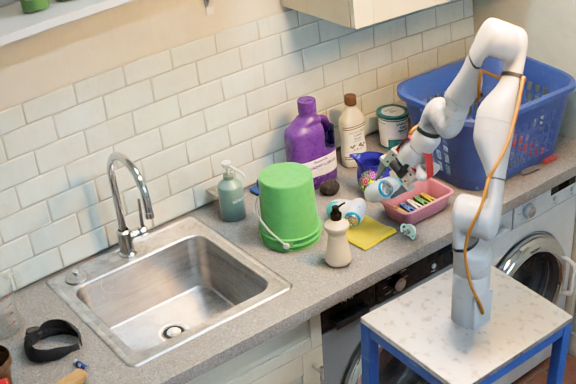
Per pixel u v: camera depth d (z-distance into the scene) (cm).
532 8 264.8
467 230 191.6
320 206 265.3
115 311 263.3
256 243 255.5
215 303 265.7
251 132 270.7
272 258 248.4
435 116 210.1
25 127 233.0
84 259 264.4
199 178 269.8
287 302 232.0
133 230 258.9
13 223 245.9
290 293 234.8
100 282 256.3
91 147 246.0
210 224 267.5
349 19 228.8
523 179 260.1
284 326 228.4
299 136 260.3
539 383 318.2
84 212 255.6
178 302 269.2
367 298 250.2
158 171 261.1
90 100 238.6
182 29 241.7
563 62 264.9
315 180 270.6
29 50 223.1
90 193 253.5
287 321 228.1
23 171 239.3
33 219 248.5
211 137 264.3
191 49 245.4
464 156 250.3
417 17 279.9
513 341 201.4
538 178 259.4
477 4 287.6
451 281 222.8
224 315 232.0
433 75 267.3
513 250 275.7
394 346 209.7
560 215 283.2
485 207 187.8
